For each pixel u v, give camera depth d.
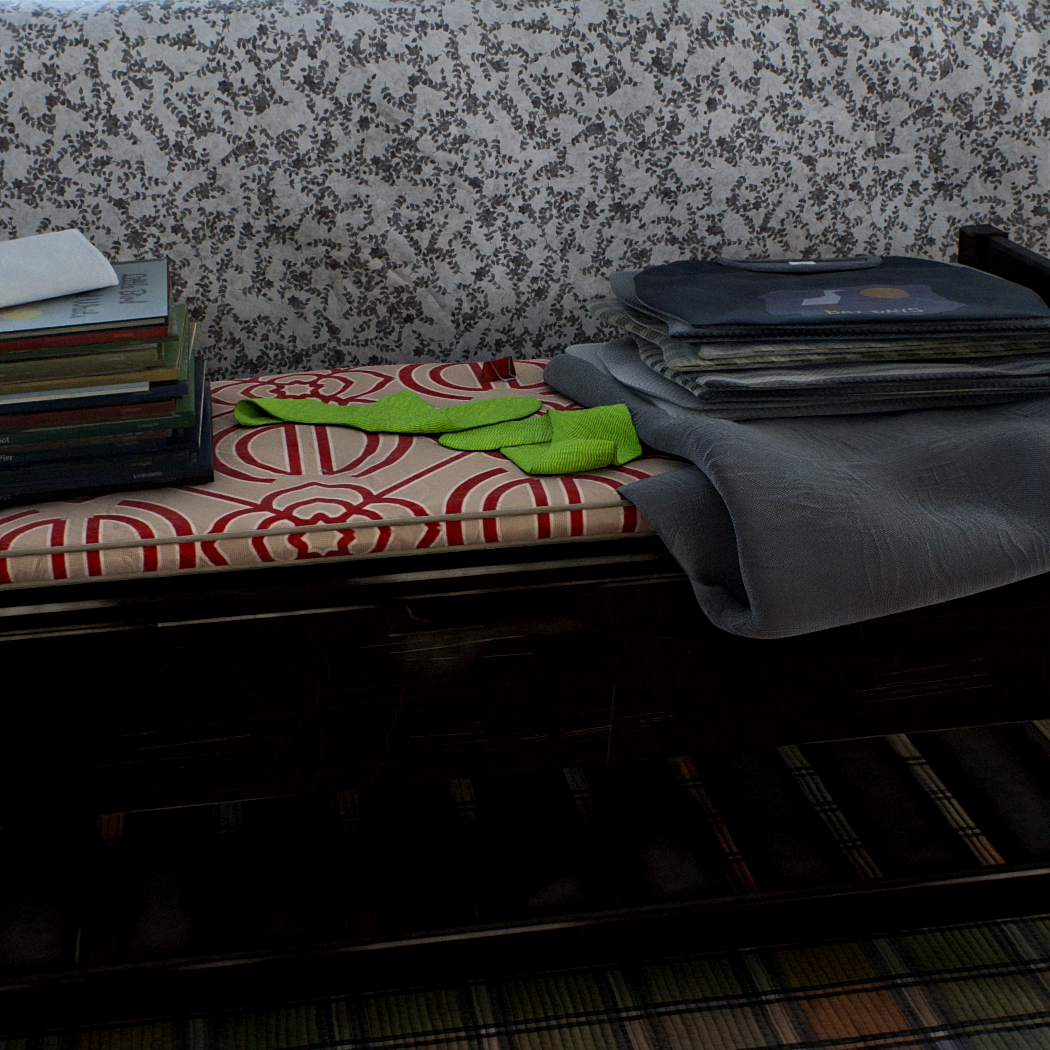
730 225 1.878
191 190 1.794
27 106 1.744
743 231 1.882
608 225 1.864
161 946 1.507
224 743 1.416
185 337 1.568
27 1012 1.466
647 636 1.442
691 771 2.022
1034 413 1.503
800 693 1.478
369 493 1.428
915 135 1.891
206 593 1.374
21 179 1.762
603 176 1.847
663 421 1.476
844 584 1.381
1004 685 1.504
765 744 1.488
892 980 1.647
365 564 1.416
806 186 1.881
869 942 1.704
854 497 1.409
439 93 1.793
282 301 1.841
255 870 1.613
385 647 1.411
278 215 1.810
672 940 1.535
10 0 1.799
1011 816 1.659
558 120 1.822
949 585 1.394
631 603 1.431
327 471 1.499
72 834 1.682
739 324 1.486
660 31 1.823
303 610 1.393
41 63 1.746
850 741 1.804
